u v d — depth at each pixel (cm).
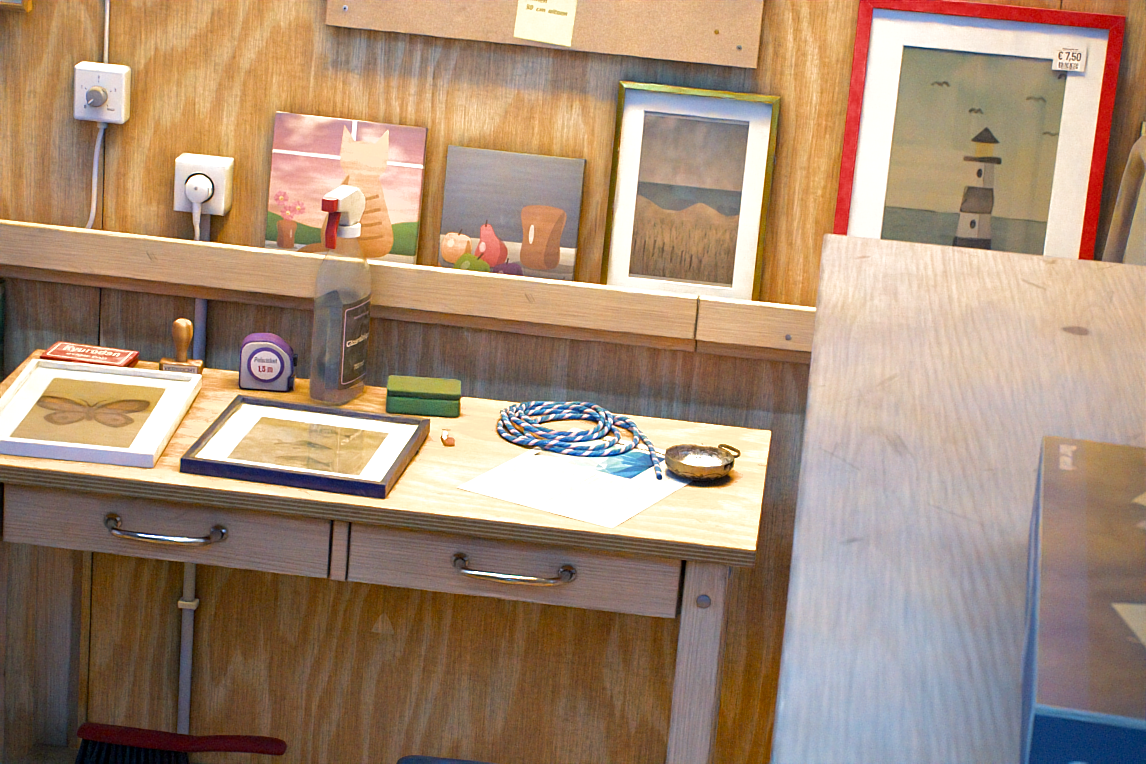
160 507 329.6
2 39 367.0
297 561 329.7
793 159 360.2
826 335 151.2
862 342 150.5
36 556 388.3
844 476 128.9
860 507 124.9
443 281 361.3
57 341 378.6
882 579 116.5
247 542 329.7
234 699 391.5
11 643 392.6
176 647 390.1
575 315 360.7
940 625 112.1
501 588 327.9
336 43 362.2
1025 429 138.0
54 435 334.8
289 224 365.7
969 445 134.8
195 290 372.0
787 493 373.7
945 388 143.5
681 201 360.6
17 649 392.8
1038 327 156.2
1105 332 156.3
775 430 371.2
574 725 387.0
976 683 106.8
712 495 335.7
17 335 378.9
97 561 387.5
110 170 370.6
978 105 353.5
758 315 358.0
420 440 343.0
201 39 364.1
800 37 355.5
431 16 358.0
